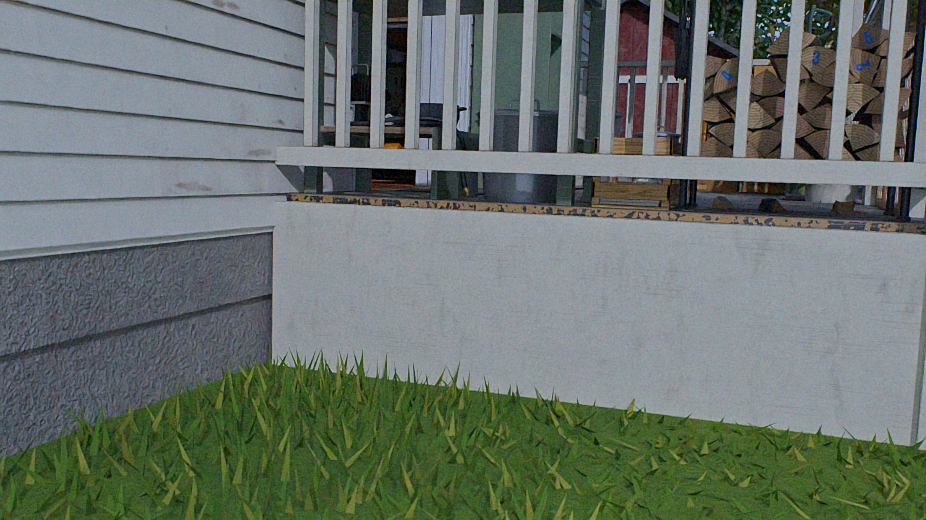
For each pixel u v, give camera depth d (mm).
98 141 1951
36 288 1838
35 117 1786
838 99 2092
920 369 2075
